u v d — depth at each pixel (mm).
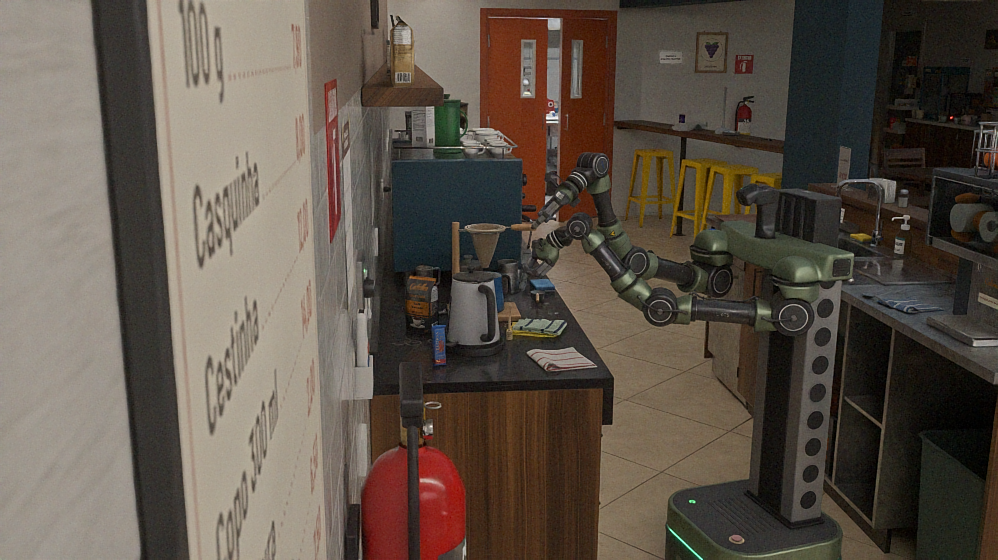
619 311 6470
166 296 303
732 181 8130
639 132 10064
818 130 6898
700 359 5470
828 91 6765
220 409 386
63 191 251
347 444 1467
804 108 7029
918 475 3303
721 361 4902
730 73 10016
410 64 2289
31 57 230
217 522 375
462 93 9304
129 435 307
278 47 595
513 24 9369
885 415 3240
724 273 3072
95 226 276
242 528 432
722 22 9884
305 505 704
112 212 293
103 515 279
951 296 3393
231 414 410
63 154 251
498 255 3403
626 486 3873
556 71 14712
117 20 276
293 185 664
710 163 8583
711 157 10206
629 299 2769
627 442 4308
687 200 10290
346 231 1530
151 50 290
